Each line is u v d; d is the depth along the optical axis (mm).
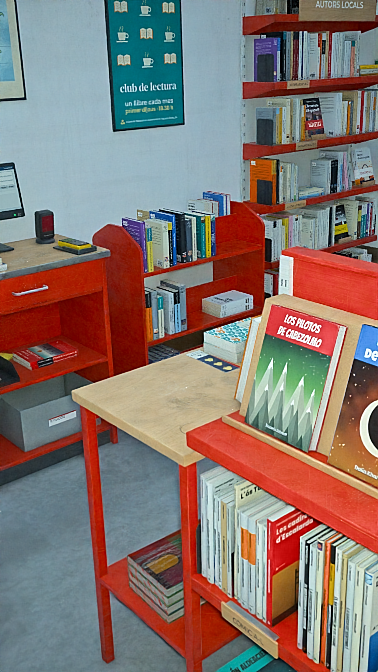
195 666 1866
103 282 3249
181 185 3961
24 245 3330
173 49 3692
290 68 3923
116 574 2169
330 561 1394
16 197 3228
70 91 3407
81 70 3416
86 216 3631
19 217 3403
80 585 2610
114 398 1925
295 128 4070
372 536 1259
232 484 1670
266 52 3850
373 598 1339
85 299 3418
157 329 3565
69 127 3450
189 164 3960
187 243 3552
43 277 3049
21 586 2615
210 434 1602
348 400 1432
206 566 1730
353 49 4192
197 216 3580
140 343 3551
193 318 3848
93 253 3171
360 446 1407
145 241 3386
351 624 1390
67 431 3410
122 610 2487
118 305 3618
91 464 2027
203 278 4237
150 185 3831
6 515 3024
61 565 2716
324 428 1508
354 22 4455
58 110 3392
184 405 1875
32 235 3469
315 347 1499
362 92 4343
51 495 3153
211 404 1876
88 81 3453
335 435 1450
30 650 2333
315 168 4370
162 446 1697
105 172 3637
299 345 1529
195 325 3748
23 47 3213
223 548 1650
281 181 4093
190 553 1743
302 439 1510
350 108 4310
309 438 1498
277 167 4049
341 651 1429
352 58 4205
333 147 4664
